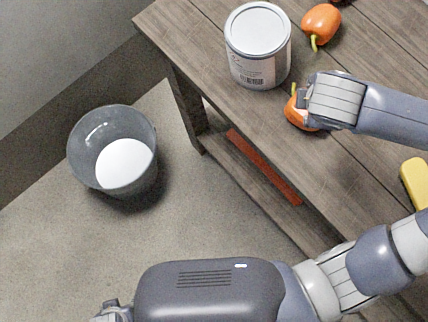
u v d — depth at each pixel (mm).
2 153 1906
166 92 2235
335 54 1312
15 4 1483
